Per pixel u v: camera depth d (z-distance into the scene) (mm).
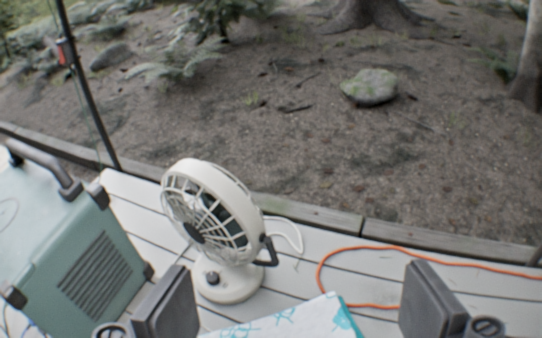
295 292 470
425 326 84
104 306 390
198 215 372
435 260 475
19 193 378
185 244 562
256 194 1534
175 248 556
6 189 389
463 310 71
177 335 90
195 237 404
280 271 504
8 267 265
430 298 83
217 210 414
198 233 389
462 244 1169
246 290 456
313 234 559
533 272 412
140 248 558
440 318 74
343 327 396
